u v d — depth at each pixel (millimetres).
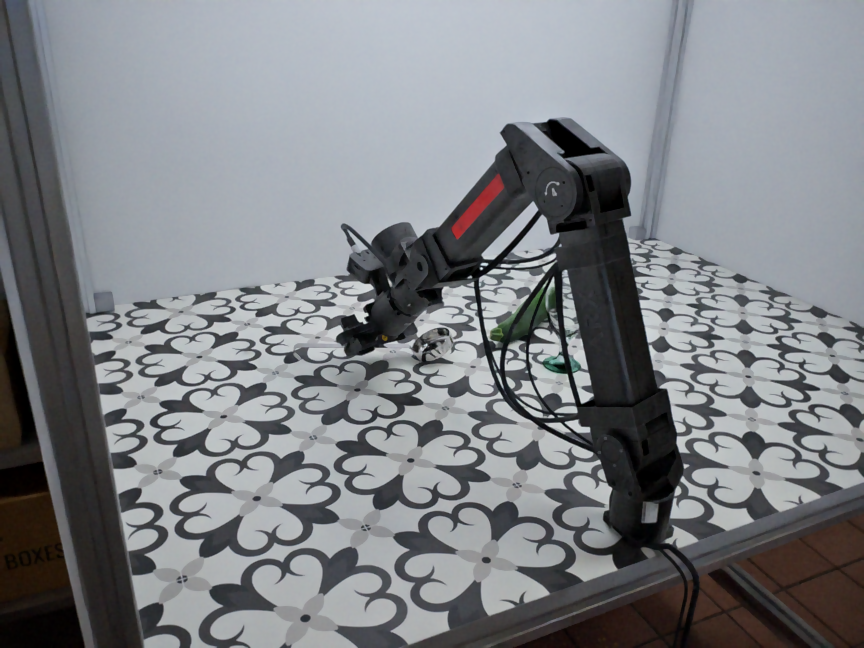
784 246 1428
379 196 1435
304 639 642
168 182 1256
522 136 726
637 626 1768
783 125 1389
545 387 1068
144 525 771
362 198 1421
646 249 1671
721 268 1567
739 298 1411
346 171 1386
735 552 836
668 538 776
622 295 725
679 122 1625
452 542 761
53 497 449
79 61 1132
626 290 729
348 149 1371
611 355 726
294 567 722
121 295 1295
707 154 1567
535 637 733
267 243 1373
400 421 972
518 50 1442
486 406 1014
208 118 1244
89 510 470
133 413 971
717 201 1562
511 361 1141
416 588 701
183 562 723
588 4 1470
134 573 708
